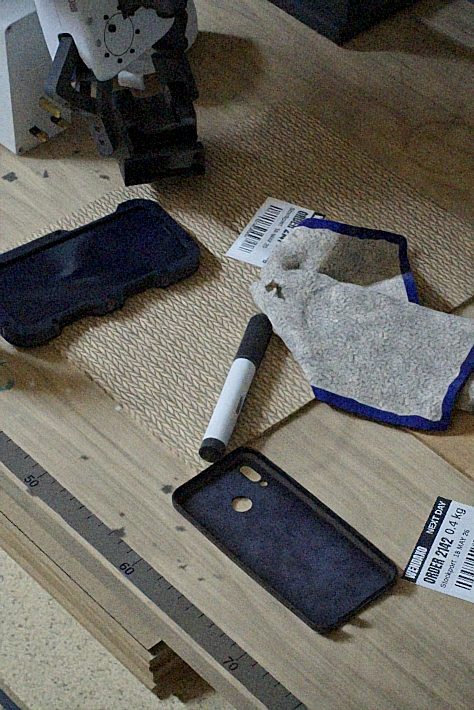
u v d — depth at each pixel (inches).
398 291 53.41
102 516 48.62
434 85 61.87
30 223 56.76
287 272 52.94
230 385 50.86
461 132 60.12
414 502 49.07
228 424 49.94
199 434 50.48
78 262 54.62
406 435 50.75
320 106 61.01
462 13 64.81
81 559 48.47
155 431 50.54
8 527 66.65
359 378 51.23
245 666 45.30
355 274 54.58
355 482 49.54
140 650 62.92
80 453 50.17
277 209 57.04
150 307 53.97
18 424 50.89
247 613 46.46
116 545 47.91
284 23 64.28
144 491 49.24
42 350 52.91
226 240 56.06
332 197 57.52
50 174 58.41
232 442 50.28
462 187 58.18
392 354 51.80
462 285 54.77
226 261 55.40
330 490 49.33
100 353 52.62
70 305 53.33
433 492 49.32
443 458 50.12
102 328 53.34
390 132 60.08
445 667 45.37
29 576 67.49
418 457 50.19
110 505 48.89
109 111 54.73
